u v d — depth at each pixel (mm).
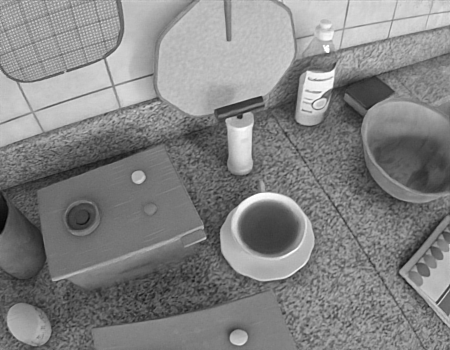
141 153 470
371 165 495
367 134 557
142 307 398
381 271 429
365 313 384
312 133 634
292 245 422
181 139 626
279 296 414
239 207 458
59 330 352
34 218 489
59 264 339
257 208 465
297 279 432
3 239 338
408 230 475
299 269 444
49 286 403
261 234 435
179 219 396
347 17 612
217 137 629
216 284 429
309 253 443
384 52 713
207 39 454
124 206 406
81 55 383
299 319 387
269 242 426
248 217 455
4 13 296
